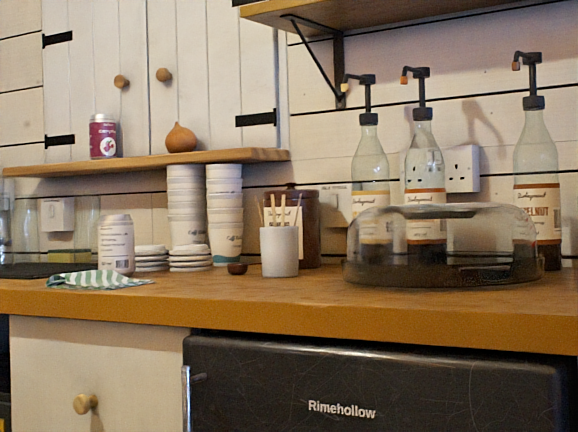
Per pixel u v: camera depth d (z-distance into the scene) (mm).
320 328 982
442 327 894
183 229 1764
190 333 1131
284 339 1030
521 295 1009
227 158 1678
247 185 1822
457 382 869
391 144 1622
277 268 1375
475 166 1503
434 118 1570
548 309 871
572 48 1425
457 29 1544
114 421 1214
